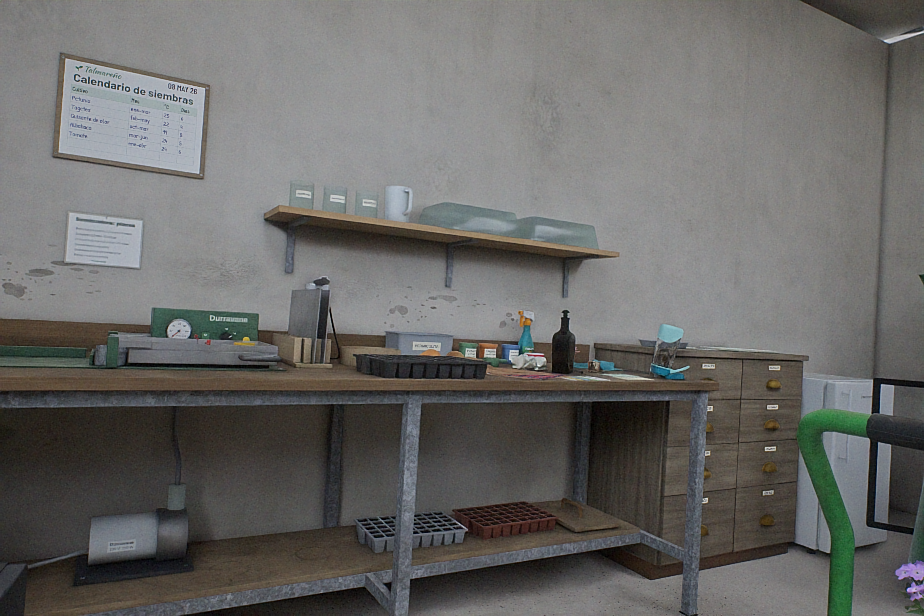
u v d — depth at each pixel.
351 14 2.395
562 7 2.874
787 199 3.673
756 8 3.522
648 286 3.150
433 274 2.574
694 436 2.320
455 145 2.616
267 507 2.265
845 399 2.995
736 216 3.461
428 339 2.322
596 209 2.983
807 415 0.706
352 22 2.397
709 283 3.363
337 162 2.375
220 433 2.185
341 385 1.620
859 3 3.851
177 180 2.111
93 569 1.794
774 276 3.624
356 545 2.136
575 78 2.914
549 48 2.841
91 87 1.981
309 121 2.322
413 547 2.140
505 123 2.733
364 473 2.440
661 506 2.591
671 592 2.497
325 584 1.899
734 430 2.783
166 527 1.848
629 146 3.079
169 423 2.107
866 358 4.083
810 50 3.763
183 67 2.116
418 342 2.305
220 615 2.089
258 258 2.240
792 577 2.732
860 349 4.049
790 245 3.692
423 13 2.539
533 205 2.809
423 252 2.551
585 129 2.946
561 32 2.873
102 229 2.003
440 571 2.086
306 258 2.322
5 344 1.871
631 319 3.098
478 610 2.240
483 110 2.679
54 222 1.945
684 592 2.314
